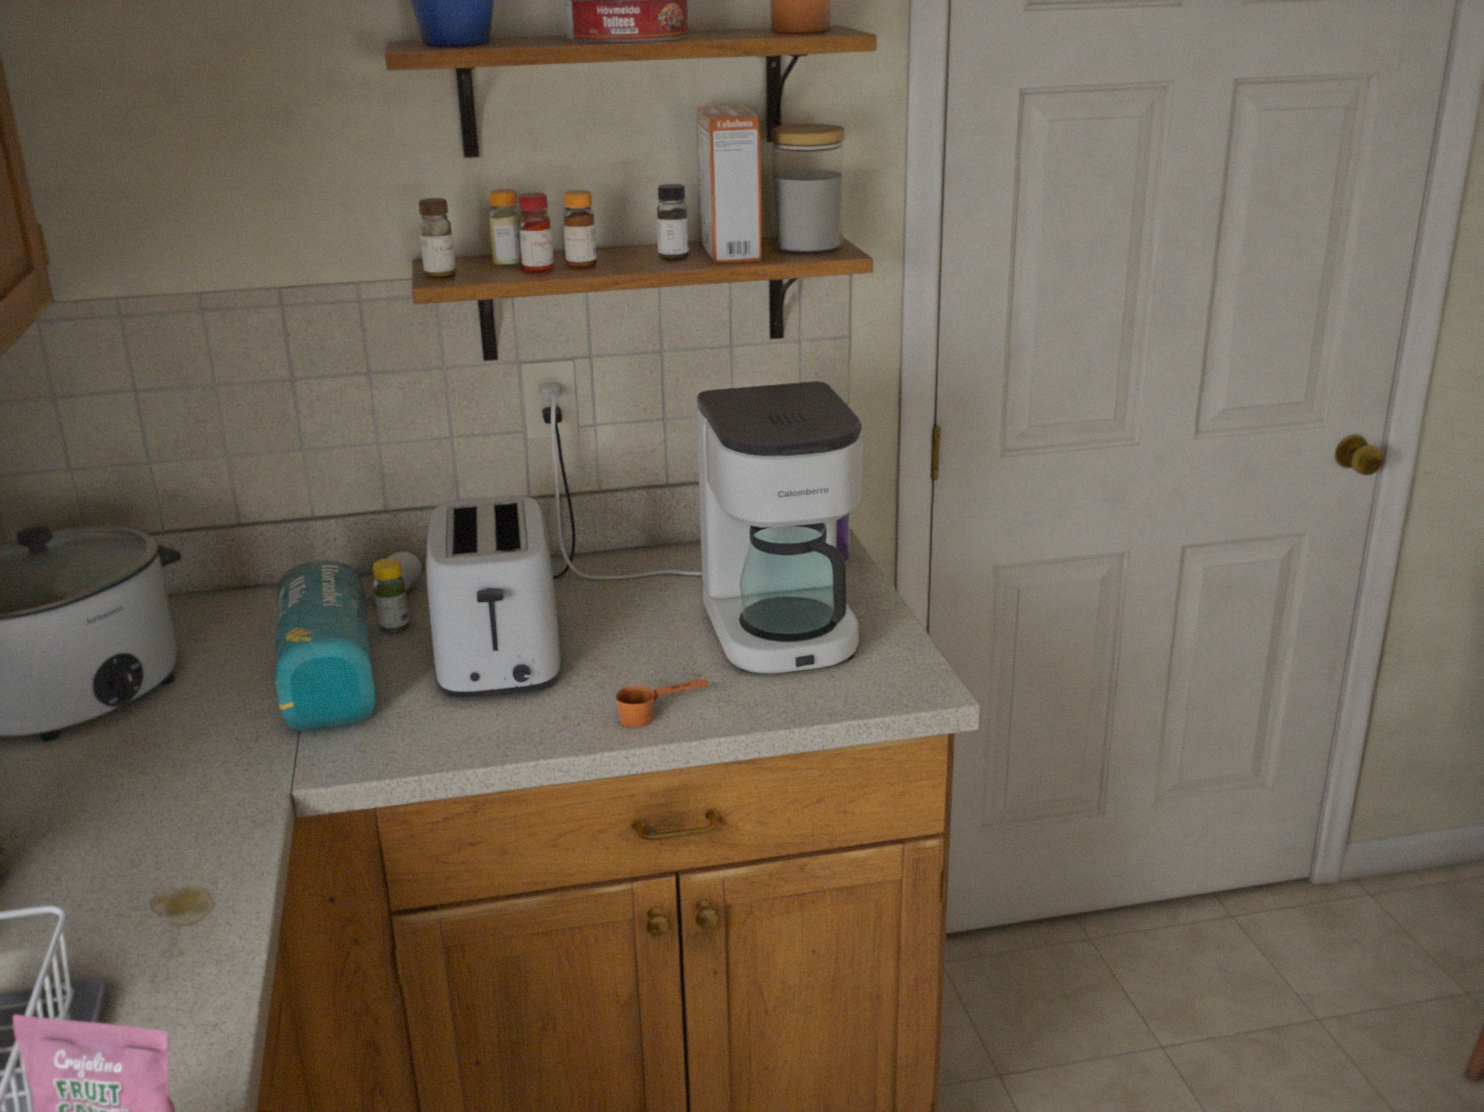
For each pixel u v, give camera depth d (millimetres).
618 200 2149
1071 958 2786
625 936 1942
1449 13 2304
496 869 1850
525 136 2086
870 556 2308
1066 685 2667
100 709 1858
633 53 1880
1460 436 2628
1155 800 2826
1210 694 2745
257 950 1448
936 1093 2194
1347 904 2920
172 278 2063
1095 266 2351
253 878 1558
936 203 2242
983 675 2619
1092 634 2634
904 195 2236
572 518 2242
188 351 2100
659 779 1848
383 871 1840
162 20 1932
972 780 2707
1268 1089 2467
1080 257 2339
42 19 1902
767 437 1827
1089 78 2224
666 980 1977
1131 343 2428
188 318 2082
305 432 2181
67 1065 1108
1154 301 2396
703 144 2037
